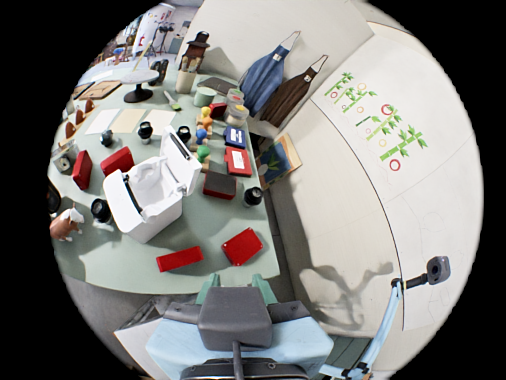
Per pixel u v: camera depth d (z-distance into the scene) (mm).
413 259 417
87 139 136
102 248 123
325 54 723
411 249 445
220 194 327
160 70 341
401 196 549
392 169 600
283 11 344
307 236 1179
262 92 1063
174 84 461
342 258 863
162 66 333
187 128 314
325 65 838
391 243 576
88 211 120
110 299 326
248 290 65
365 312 575
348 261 816
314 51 707
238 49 654
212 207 319
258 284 124
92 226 120
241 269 283
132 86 299
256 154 1938
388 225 613
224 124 498
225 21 387
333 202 991
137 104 294
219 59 700
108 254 129
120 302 378
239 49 656
